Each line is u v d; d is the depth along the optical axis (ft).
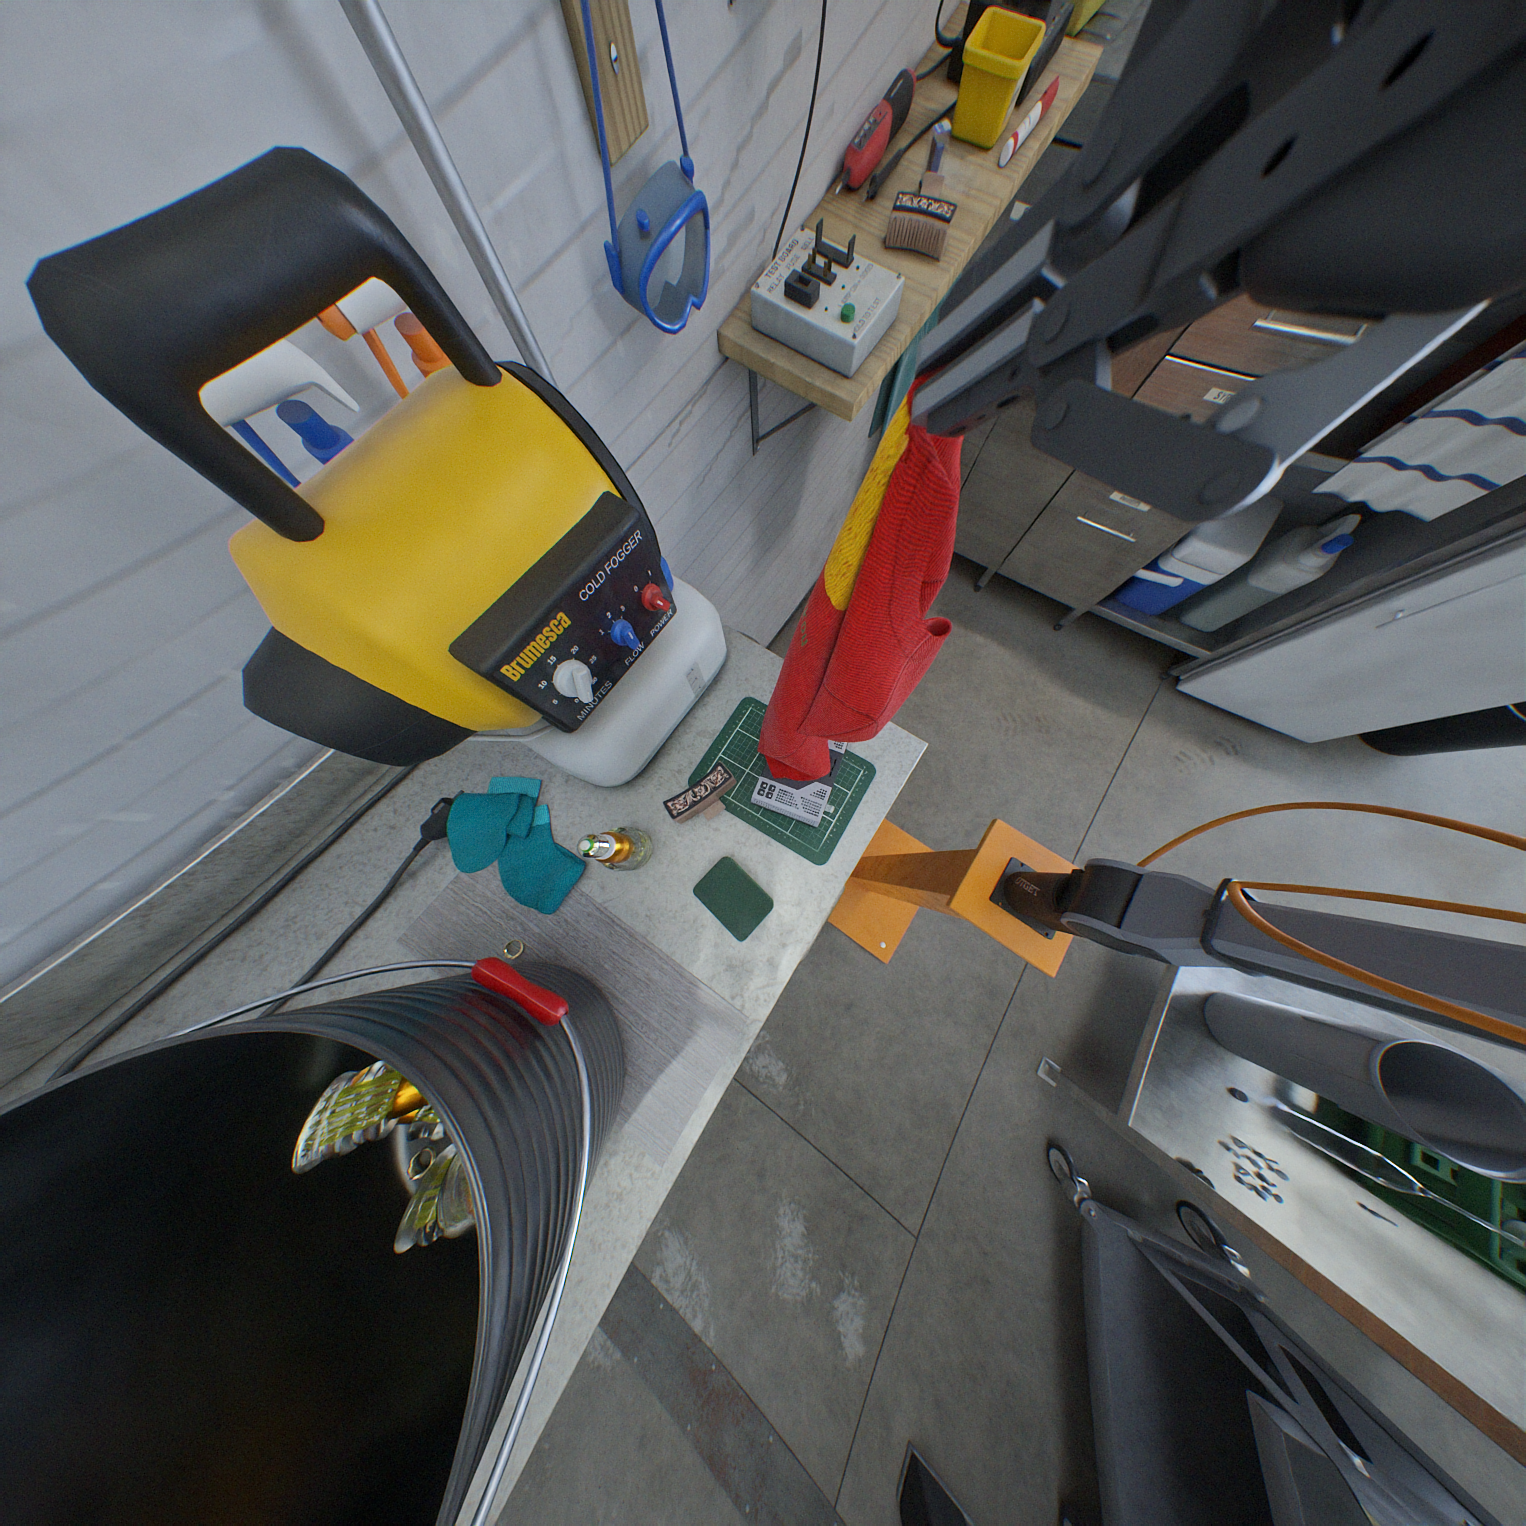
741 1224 3.508
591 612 0.824
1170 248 0.264
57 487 0.903
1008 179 2.064
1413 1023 3.952
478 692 0.772
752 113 1.622
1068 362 0.324
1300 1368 2.983
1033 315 0.326
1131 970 4.021
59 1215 0.818
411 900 1.441
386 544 0.646
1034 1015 3.910
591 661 0.904
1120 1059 3.826
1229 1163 2.973
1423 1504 2.373
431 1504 0.735
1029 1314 3.398
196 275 0.491
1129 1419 2.992
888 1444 3.238
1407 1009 0.736
